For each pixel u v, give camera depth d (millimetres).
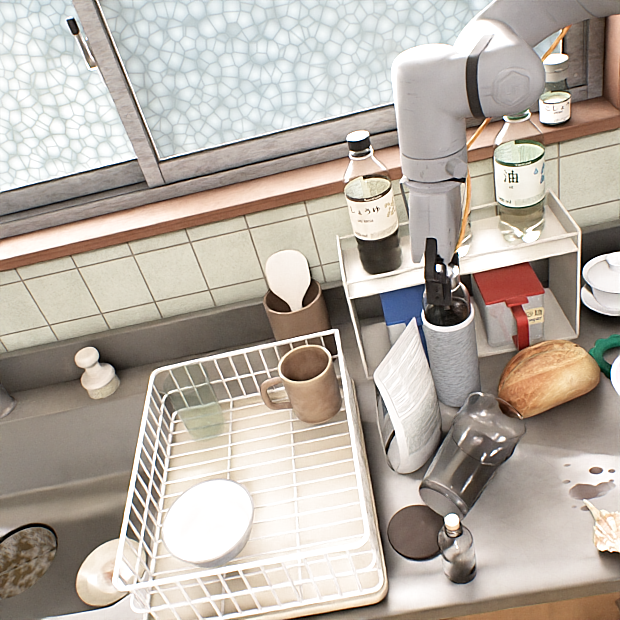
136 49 983
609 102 1009
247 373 1147
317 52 995
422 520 840
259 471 966
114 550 1130
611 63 973
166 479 988
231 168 1101
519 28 745
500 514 827
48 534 1233
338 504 890
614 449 861
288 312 1026
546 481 848
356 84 1026
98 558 1124
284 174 1075
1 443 1229
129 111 1024
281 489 932
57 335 1206
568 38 983
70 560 1151
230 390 1123
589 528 786
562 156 1031
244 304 1160
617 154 1032
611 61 971
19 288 1141
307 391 937
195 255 1114
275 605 777
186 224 1050
